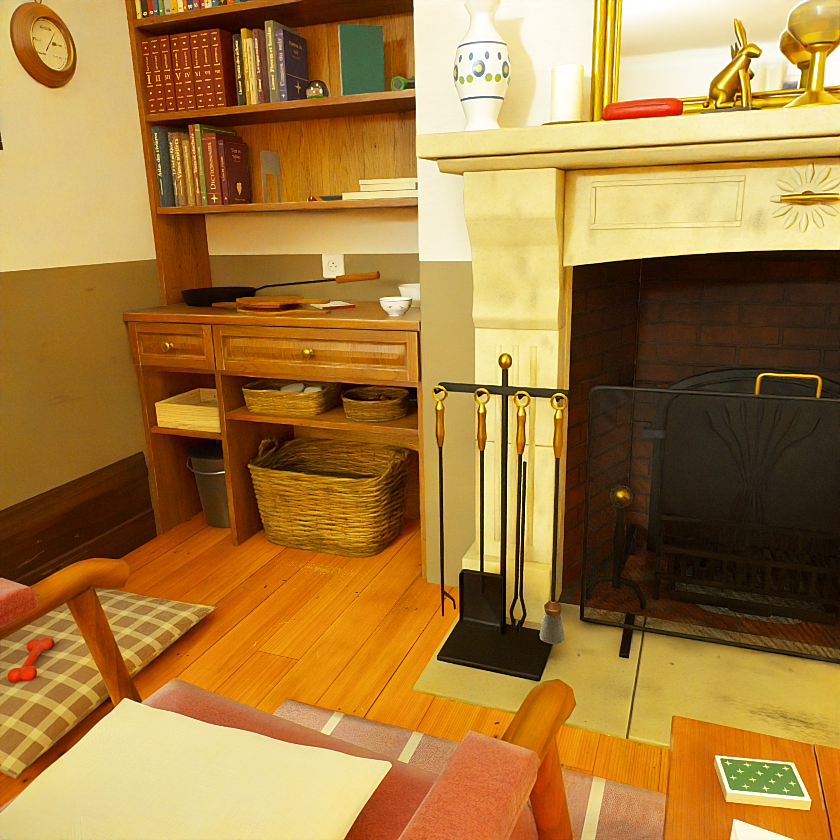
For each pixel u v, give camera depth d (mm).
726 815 785
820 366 2023
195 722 816
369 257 2452
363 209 2414
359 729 1544
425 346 1976
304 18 2214
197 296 2422
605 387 1697
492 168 1590
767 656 1756
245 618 2005
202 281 2661
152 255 2444
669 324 2139
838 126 1299
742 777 819
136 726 796
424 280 1926
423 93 1797
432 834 471
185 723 807
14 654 1697
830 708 1567
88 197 2173
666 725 1528
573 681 1680
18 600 807
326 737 907
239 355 2223
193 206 2353
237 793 692
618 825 1284
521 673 1692
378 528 2327
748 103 1436
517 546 1726
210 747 759
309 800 692
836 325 1982
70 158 2101
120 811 669
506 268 1713
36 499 2074
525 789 527
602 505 1782
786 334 2031
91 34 2137
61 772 727
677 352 2152
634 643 1823
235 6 2117
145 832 647
